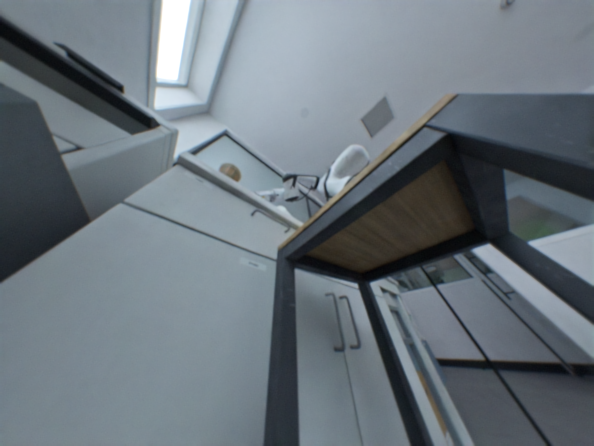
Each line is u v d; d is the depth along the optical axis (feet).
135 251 0.622
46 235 0.705
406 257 1.215
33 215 0.606
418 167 0.464
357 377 1.100
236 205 1.261
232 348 0.672
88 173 0.807
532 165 0.257
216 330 0.670
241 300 0.835
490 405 3.139
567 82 4.465
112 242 0.584
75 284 0.462
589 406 2.799
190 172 1.098
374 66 4.312
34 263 0.428
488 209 0.627
